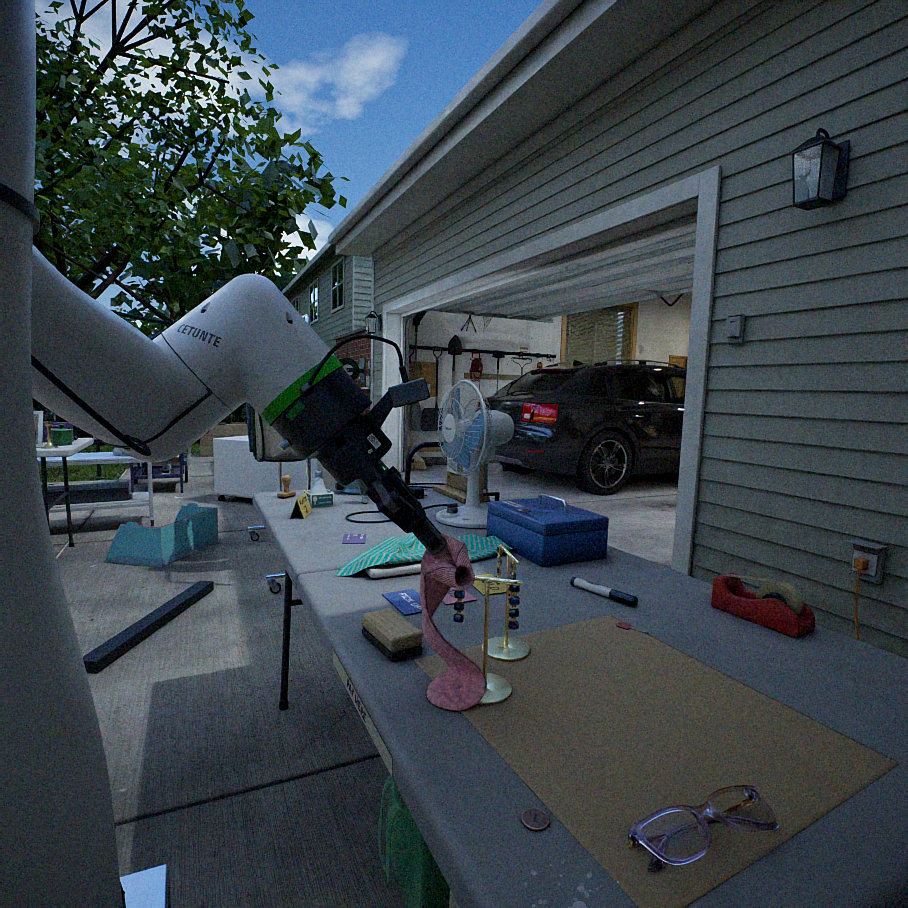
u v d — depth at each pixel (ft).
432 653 2.451
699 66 8.659
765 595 2.817
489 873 1.313
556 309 23.764
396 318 23.187
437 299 19.397
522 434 19.231
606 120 10.700
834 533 7.076
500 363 27.595
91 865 0.570
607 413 19.214
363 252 24.615
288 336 1.758
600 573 3.624
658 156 9.515
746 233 8.057
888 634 6.510
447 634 2.650
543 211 12.719
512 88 11.009
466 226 16.266
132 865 3.922
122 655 7.075
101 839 0.595
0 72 0.465
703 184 8.582
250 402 1.833
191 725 5.655
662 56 9.276
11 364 0.514
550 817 1.499
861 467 6.735
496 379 27.608
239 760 5.144
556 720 1.960
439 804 1.539
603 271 16.041
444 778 1.647
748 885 1.283
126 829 4.253
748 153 7.975
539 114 11.958
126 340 1.462
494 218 14.806
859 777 1.665
